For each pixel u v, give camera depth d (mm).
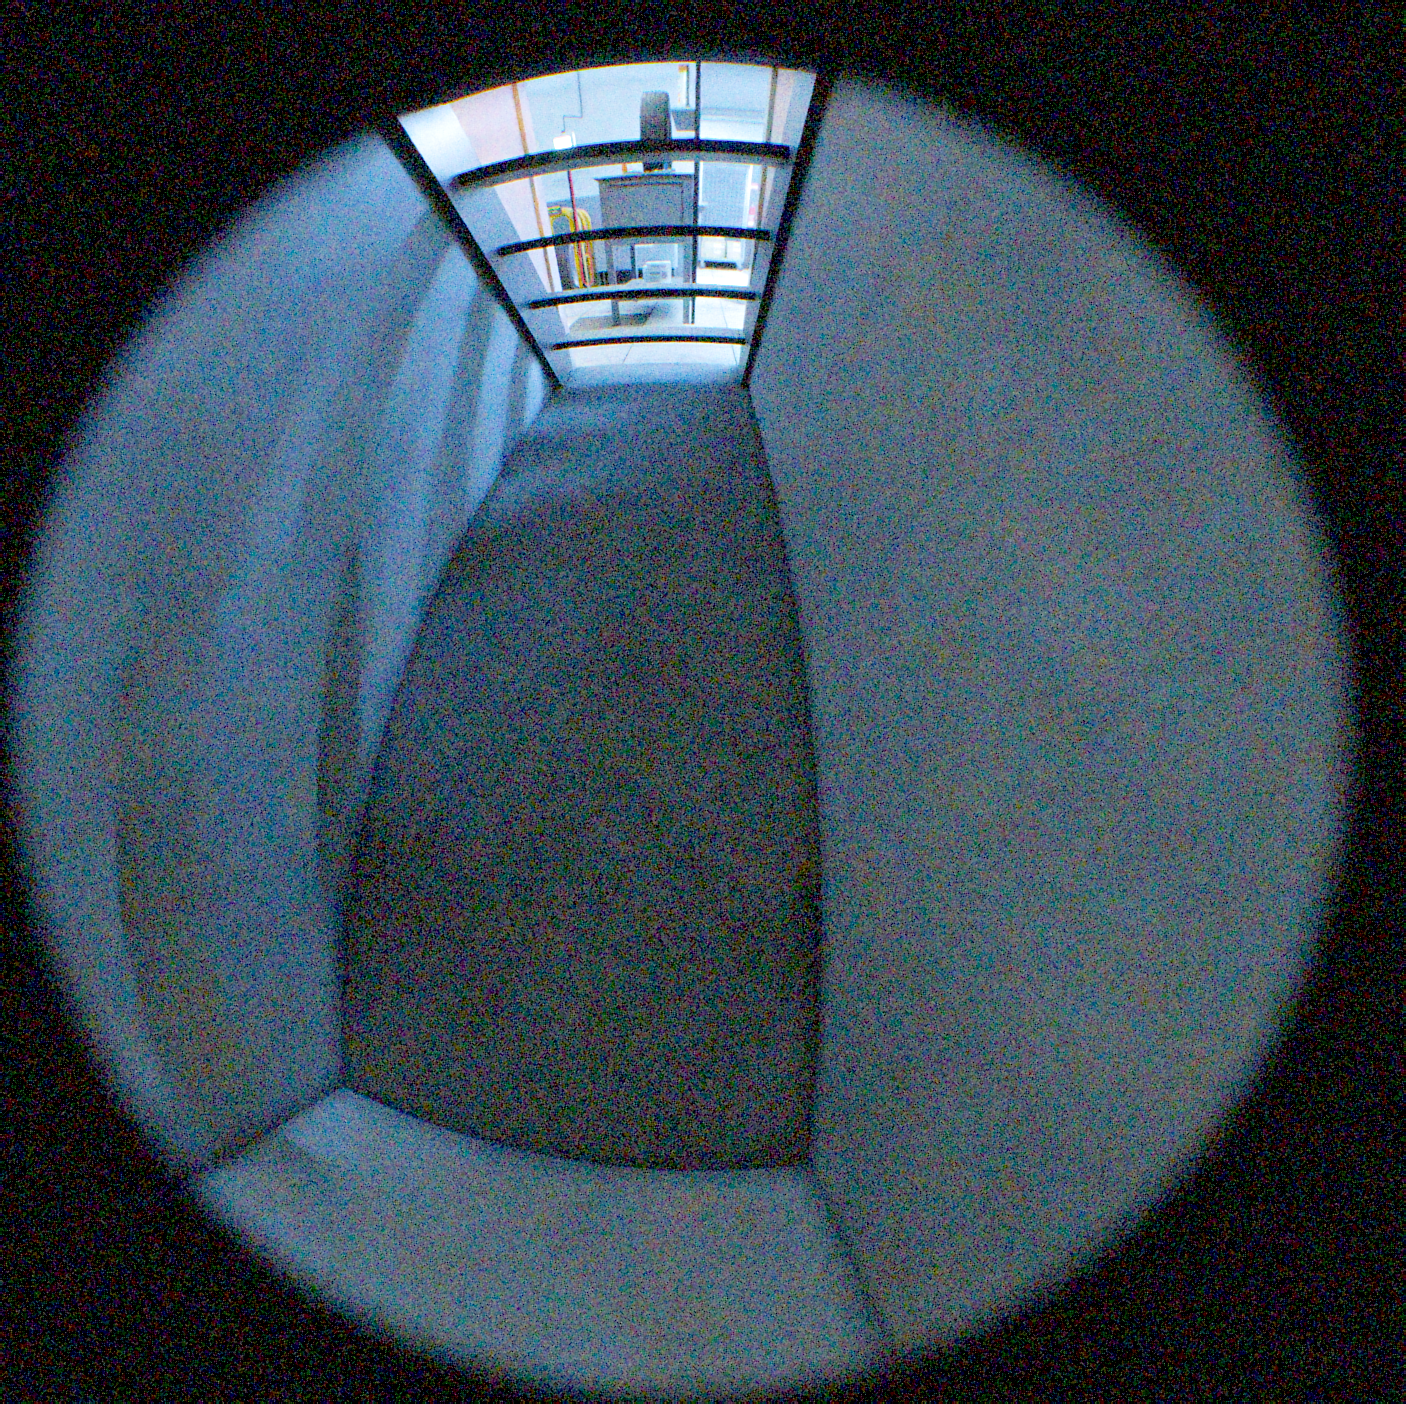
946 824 252
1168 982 67
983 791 213
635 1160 349
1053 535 143
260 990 274
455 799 553
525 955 468
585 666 643
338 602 456
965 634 235
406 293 360
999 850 191
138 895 151
